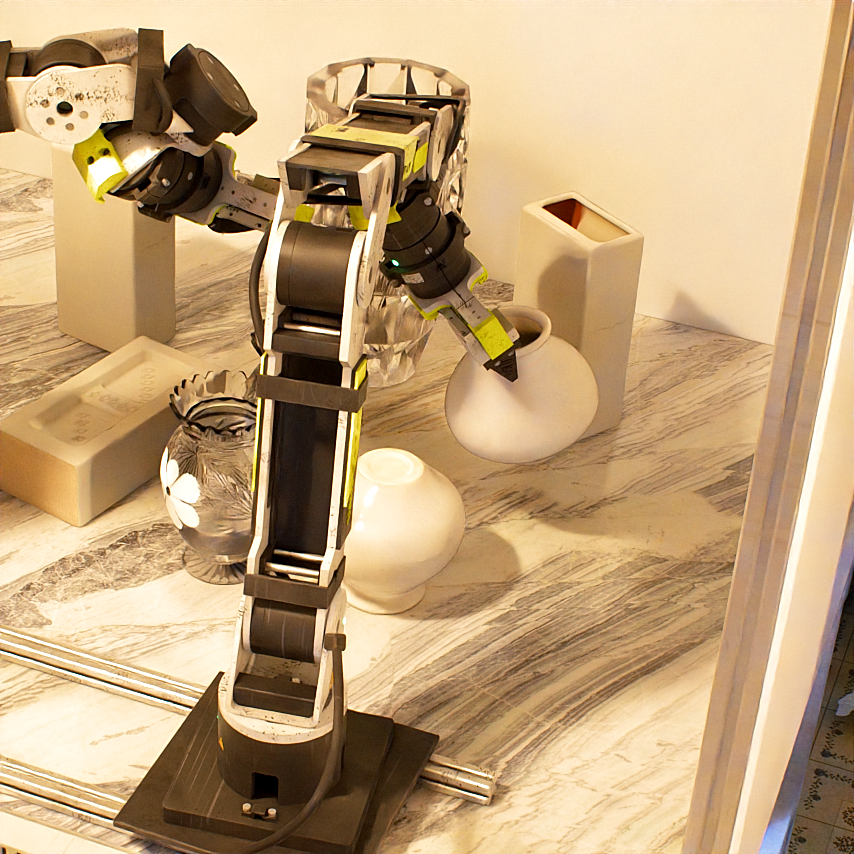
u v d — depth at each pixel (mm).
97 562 1770
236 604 1733
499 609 1749
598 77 2071
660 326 2173
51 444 1796
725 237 2110
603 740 1616
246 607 1436
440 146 1583
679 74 2038
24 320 2104
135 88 1410
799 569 1179
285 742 1440
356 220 1606
